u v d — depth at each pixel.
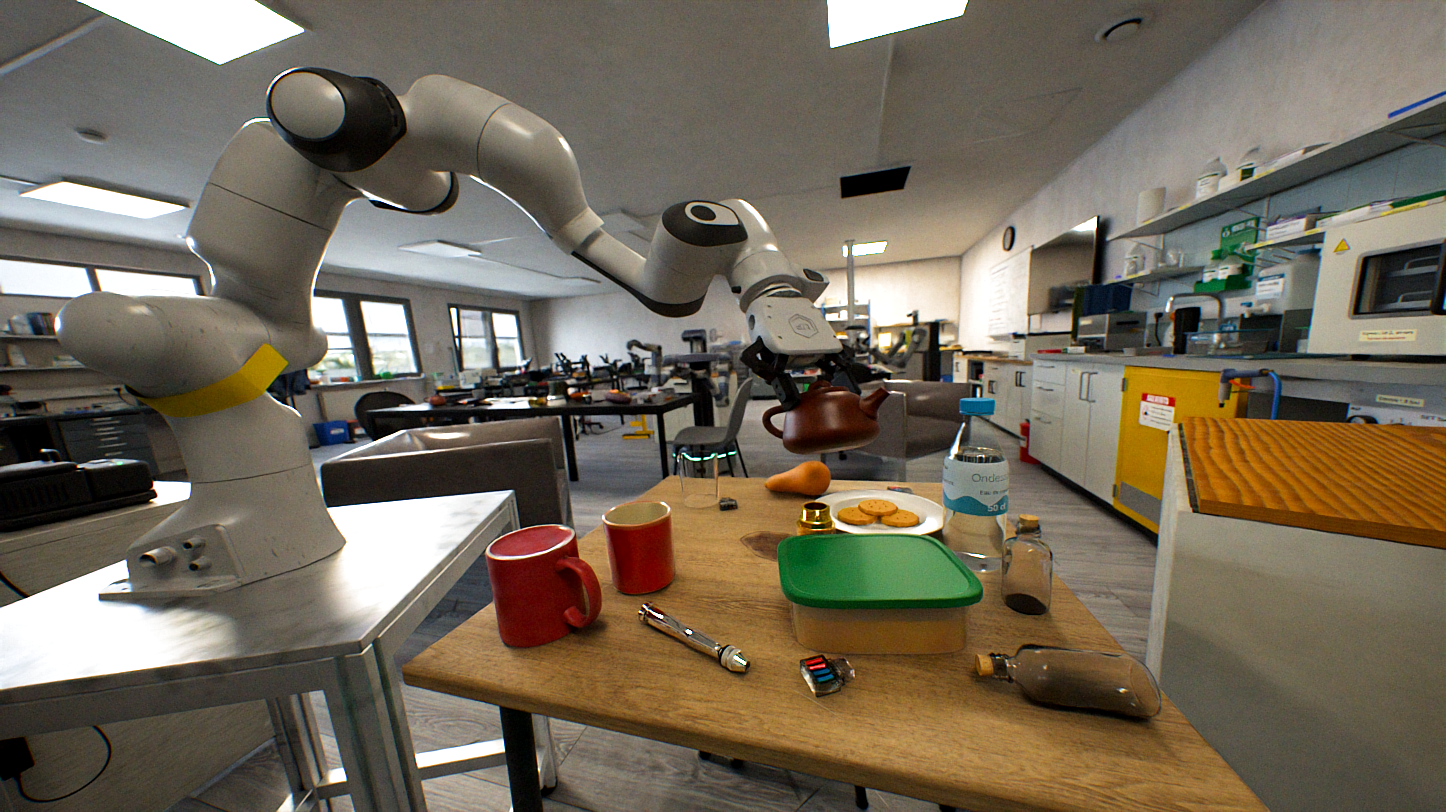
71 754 0.821
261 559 0.532
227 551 0.512
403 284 7.033
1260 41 1.959
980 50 2.151
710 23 1.878
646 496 0.807
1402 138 1.394
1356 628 0.485
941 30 1.997
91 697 0.373
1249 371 1.231
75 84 2.036
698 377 2.975
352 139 0.441
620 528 0.457
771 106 2.542
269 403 0.540
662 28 1.891
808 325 0.527
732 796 0.903
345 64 2.003
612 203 3.979
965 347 7.102
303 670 0.399
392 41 1.880
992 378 4.434
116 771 0.870
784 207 4.358
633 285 0.617
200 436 0.504
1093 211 3.320
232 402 0.508
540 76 2.163
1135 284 2.848
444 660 0.385
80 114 2.261
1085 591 1.551
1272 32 1.904
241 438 0.521
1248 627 0.543
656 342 9.108
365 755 0.425
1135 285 2.848
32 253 3.843
